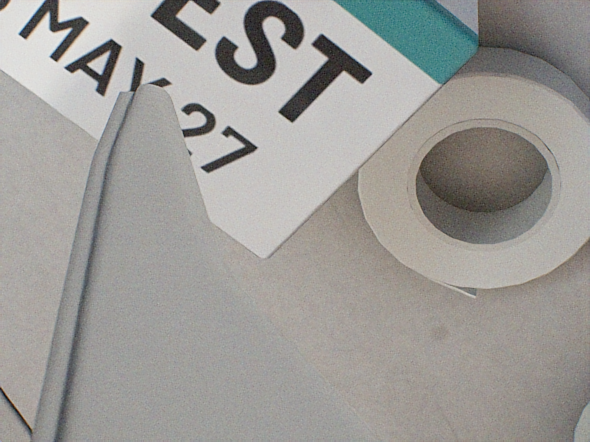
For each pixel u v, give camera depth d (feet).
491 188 1.075
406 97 0.762
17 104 1.076
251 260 1.131
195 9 0.746
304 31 0.747
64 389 0.176
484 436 1.206
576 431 1.184
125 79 0.772
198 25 0.751
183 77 0.768
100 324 0.190
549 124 0.995
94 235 0.222
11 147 1.097
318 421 0.168
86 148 1.091
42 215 1.128
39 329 1.190
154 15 0.750
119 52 0.764
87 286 0.203
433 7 0.736
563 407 1.181
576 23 0.996
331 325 1.158
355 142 0.779
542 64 1.005
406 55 0.748
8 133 1.090
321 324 1.158
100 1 0.748
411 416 1.201
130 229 0.221
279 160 0.790
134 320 0.191
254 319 0.193
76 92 0.779
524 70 0.989
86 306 0.195
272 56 0.756
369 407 1.200
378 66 0.754
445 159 1.066
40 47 0.766
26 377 1.220
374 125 0.773
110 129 0.271
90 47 0.763
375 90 0.761
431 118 1.002
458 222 1.072
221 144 0.788
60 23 0.757
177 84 0.771
